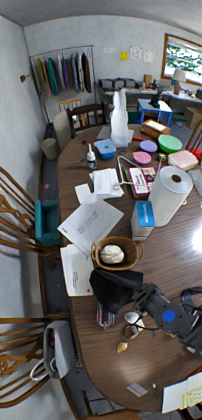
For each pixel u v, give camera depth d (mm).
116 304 480
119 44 1528
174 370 313
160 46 1512
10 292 723
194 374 268
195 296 501
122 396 261
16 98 1203
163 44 1461
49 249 983
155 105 1748
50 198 1774
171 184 486
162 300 285
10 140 1104
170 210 564
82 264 628
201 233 659
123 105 838
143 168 880
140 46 1555
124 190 830
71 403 487
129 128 1197
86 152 1032
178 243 647
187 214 724
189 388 214
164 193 506
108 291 488
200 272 557
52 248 988
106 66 1923
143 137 1112
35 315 896
